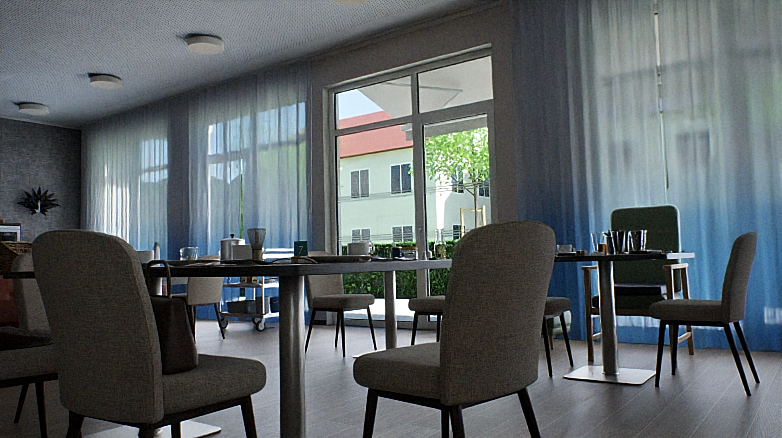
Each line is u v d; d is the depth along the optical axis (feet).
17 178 32.664
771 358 13.762
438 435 8.440
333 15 20.403
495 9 19.678
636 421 8.885
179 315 5.432
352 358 15.303
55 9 19.377
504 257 5.208
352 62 23.257
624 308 13.652
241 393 5.533
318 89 24.272
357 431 8.746
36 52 23.164
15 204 32.498
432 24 21.061
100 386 4.966
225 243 9.508
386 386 5.617
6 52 23.086
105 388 4.941
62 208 34.462
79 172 35.379
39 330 9.608
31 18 20.025
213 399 5.297
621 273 15.174
